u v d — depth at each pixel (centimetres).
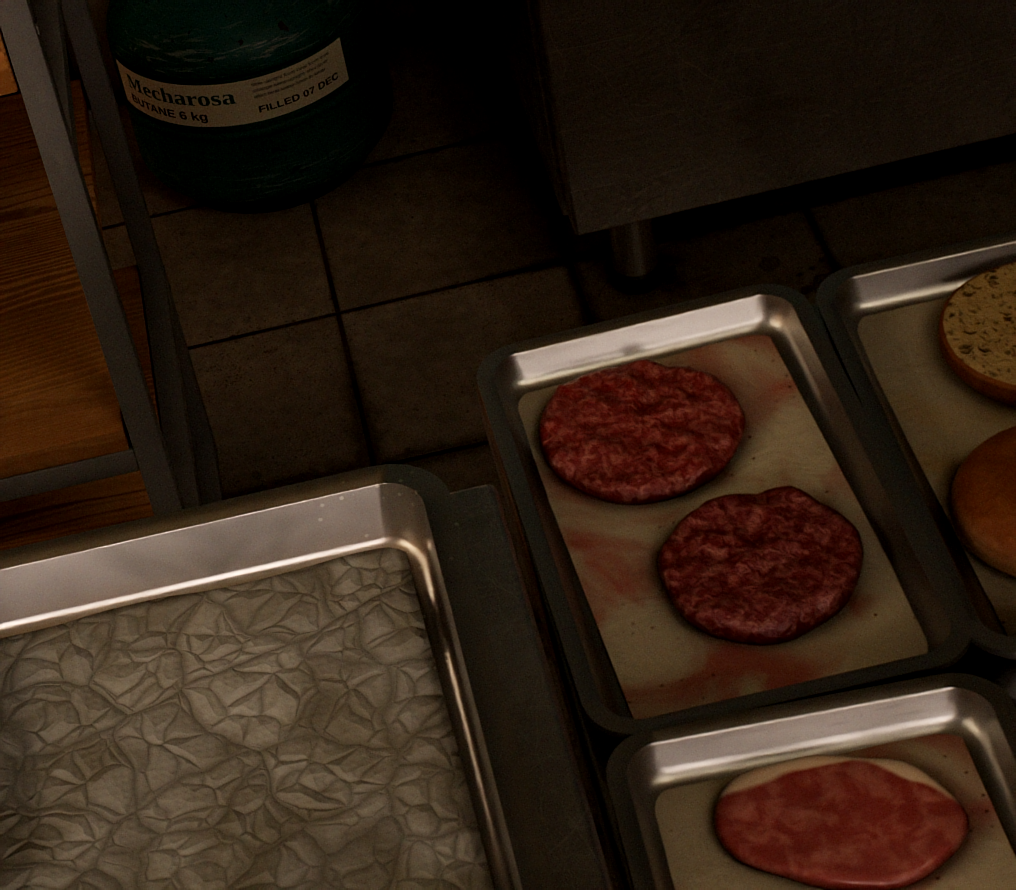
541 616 125.8
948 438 126.1
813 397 130.4
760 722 113.2
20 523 228.9
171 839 113.1
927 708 112.6
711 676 118.2
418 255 285.4
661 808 113.1
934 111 251.9
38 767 118.2
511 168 293.5
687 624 120.9
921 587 118.1
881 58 247.9
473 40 315.1
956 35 246.9
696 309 135.0
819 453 127.4
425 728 114.5
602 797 114.9
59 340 212.0
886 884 106.8
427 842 109.6
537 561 123.8
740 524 123.3
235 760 115.7
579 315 271.3
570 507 128.6
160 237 299.4
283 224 295.7
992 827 108.3
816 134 252.6
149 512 226.0
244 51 282.1
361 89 290.9
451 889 107.4
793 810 110.5
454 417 263.7
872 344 132.4
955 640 114.1
